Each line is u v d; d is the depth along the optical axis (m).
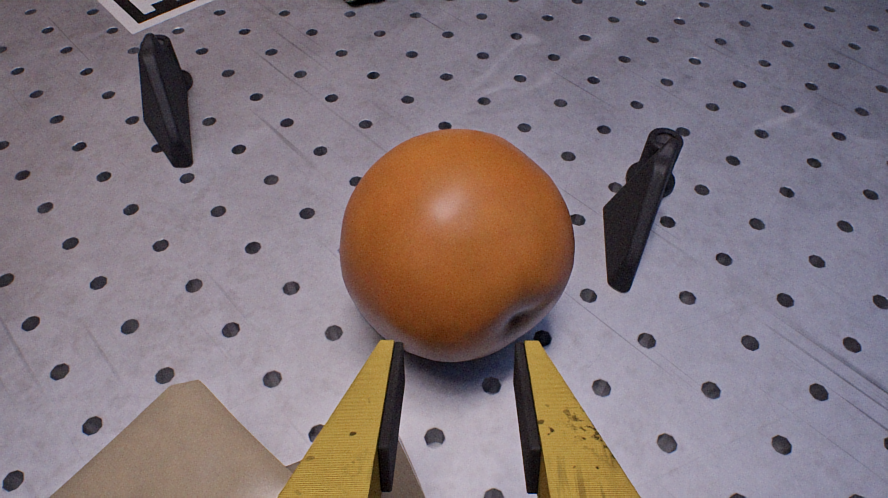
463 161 0.161
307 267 0.228
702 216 0.244
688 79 0.298
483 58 0.314
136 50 0.315
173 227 0.239
